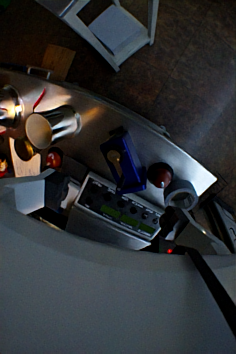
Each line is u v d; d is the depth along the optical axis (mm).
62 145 369
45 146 258
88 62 819
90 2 450
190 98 801
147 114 985
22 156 330
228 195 1173
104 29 485
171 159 308
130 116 278
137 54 710
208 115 824
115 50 589
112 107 274
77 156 379
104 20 442
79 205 382
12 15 458
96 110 285
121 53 637
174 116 928
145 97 906
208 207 1236
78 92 268
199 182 320
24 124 357
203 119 858
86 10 506
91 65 833
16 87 280
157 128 837
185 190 298
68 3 131
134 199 371
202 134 932
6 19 476
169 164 317
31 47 750
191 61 625
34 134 254
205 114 829
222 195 1201
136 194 406
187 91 777
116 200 371
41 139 272
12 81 268
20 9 426
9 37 647
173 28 500
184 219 60
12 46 728
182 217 62
